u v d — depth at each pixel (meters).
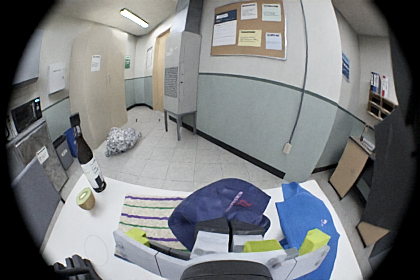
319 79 0.712
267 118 1.220
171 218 0.165
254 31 0.925
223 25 1.109
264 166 1.402
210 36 1.310
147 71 2.982
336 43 0.396
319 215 0.138
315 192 0.231
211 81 1.569
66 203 0.082
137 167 1.244
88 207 0.111
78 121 0.117
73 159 0.958
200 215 0.145
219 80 1.479
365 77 0.493
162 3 1.085
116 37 1.151
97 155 1.242
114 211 0.153
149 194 0.219
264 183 1.217
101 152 1.324
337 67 0.518
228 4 0.900
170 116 2.595
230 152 1.718
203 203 0.160
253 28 0.913
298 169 1.101
